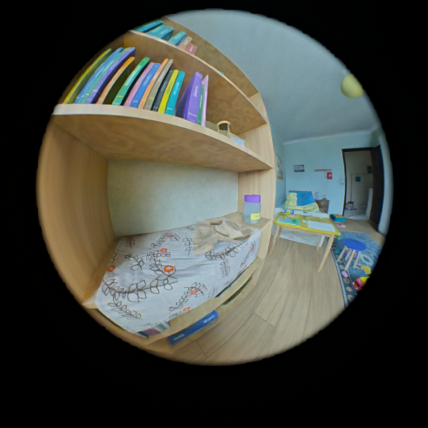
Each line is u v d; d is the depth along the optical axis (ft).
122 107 0.205
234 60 1.570
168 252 0.687
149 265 0.473
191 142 0.622
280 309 0.728
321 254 1.770
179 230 1.169
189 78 0.629
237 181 2.191
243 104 1.081
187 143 0.634
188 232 1.135
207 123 1.576
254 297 1.272
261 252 1.607
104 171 0.579
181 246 0.813
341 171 3.667
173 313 0.291
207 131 0.525
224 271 0.640
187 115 0.475
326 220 1.896
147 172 0.993
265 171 1.632
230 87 0.784
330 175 4.521
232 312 0.953
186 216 1.367
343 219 2.895
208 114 1.374
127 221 0.810
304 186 6.903
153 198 1.052
